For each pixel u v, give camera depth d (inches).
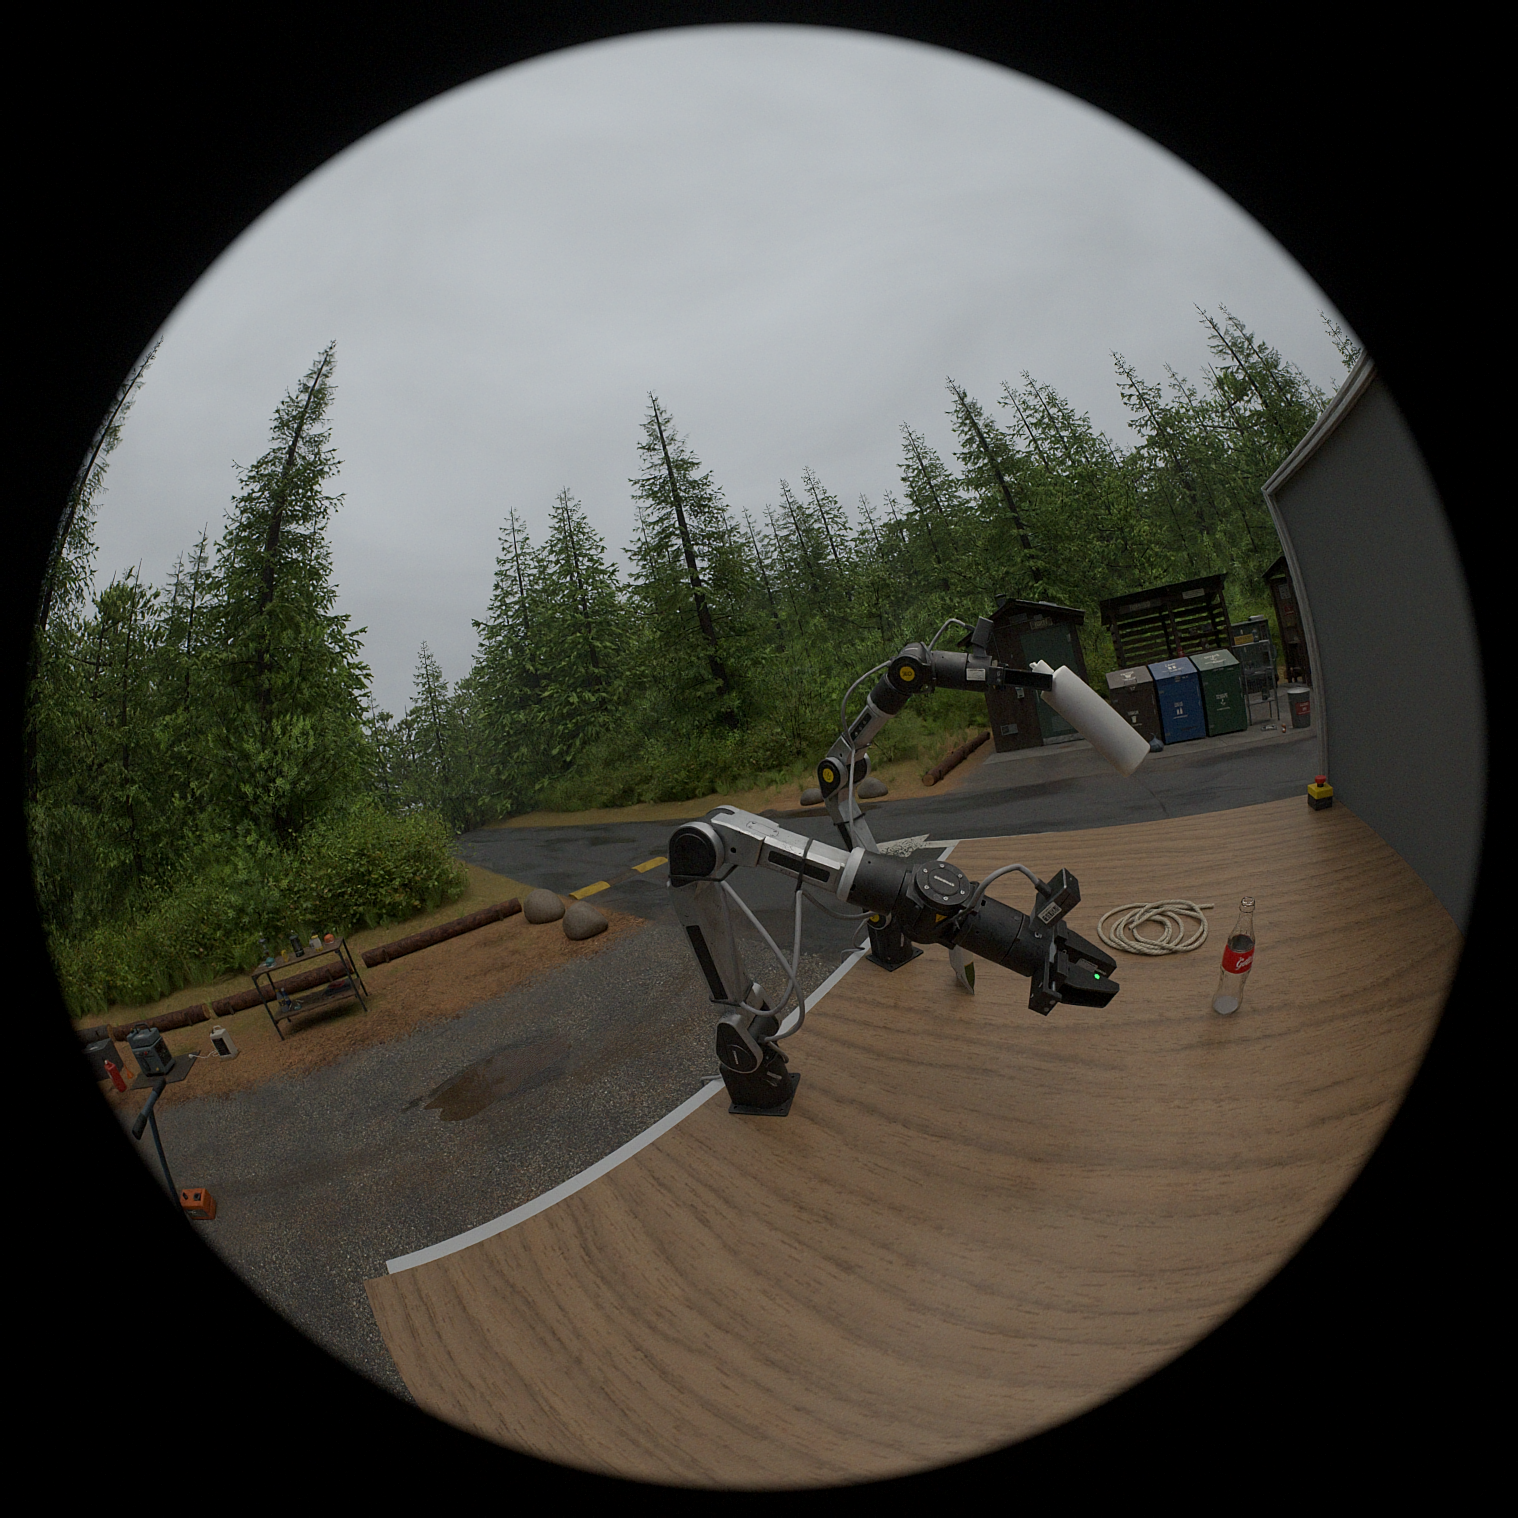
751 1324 6.70
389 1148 41.04
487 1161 44.19
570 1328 5.70
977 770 267.06
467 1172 40.62
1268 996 10.30
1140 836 36.00
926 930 15.87
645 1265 9.89
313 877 154.21
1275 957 12.00
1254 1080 6.99
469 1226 29.23
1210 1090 8.61
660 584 493.41
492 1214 32.85
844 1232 10.88
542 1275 8.46
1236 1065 8.59
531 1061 75.18
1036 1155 11.39
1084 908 29.11
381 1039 80.13
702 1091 22.50
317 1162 28.94
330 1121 42.16
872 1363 4.01
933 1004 25.51
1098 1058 14.97
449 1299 5.15
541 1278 8.26
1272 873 18.17
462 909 187.67
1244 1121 5.65
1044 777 200.84
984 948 14.46
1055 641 257.27
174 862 116.23
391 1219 24.72
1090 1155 9.85
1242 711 137.62
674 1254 10.60
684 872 18.54
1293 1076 5.09
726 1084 20.53
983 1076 17.67
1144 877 28.82
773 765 432.20
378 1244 18.34
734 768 437.52
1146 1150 8.27
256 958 110.18
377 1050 74.41
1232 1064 8.84
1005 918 14.42
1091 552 549.94
